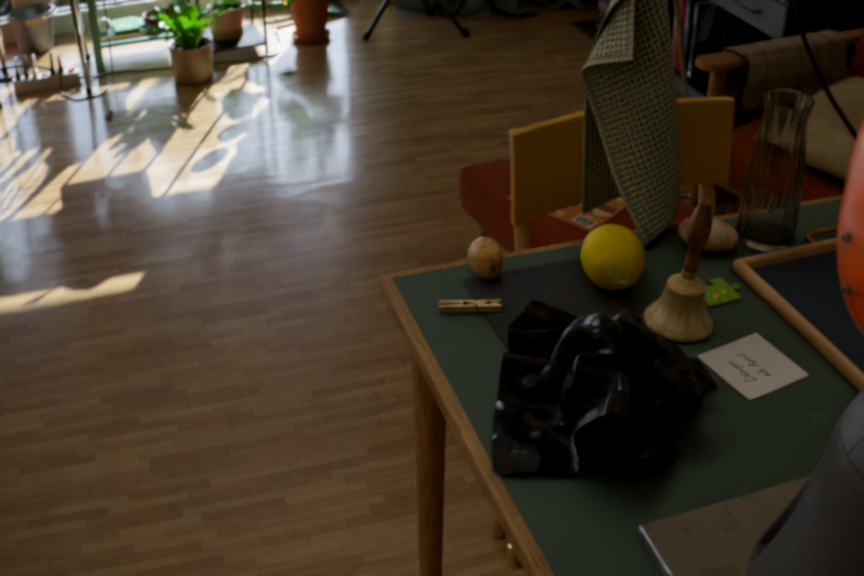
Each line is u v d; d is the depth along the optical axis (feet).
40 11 13.130
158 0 13.827
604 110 4.226
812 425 3.362
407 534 6.070
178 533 6.027
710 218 3.591
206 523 6.106
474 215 7.357
